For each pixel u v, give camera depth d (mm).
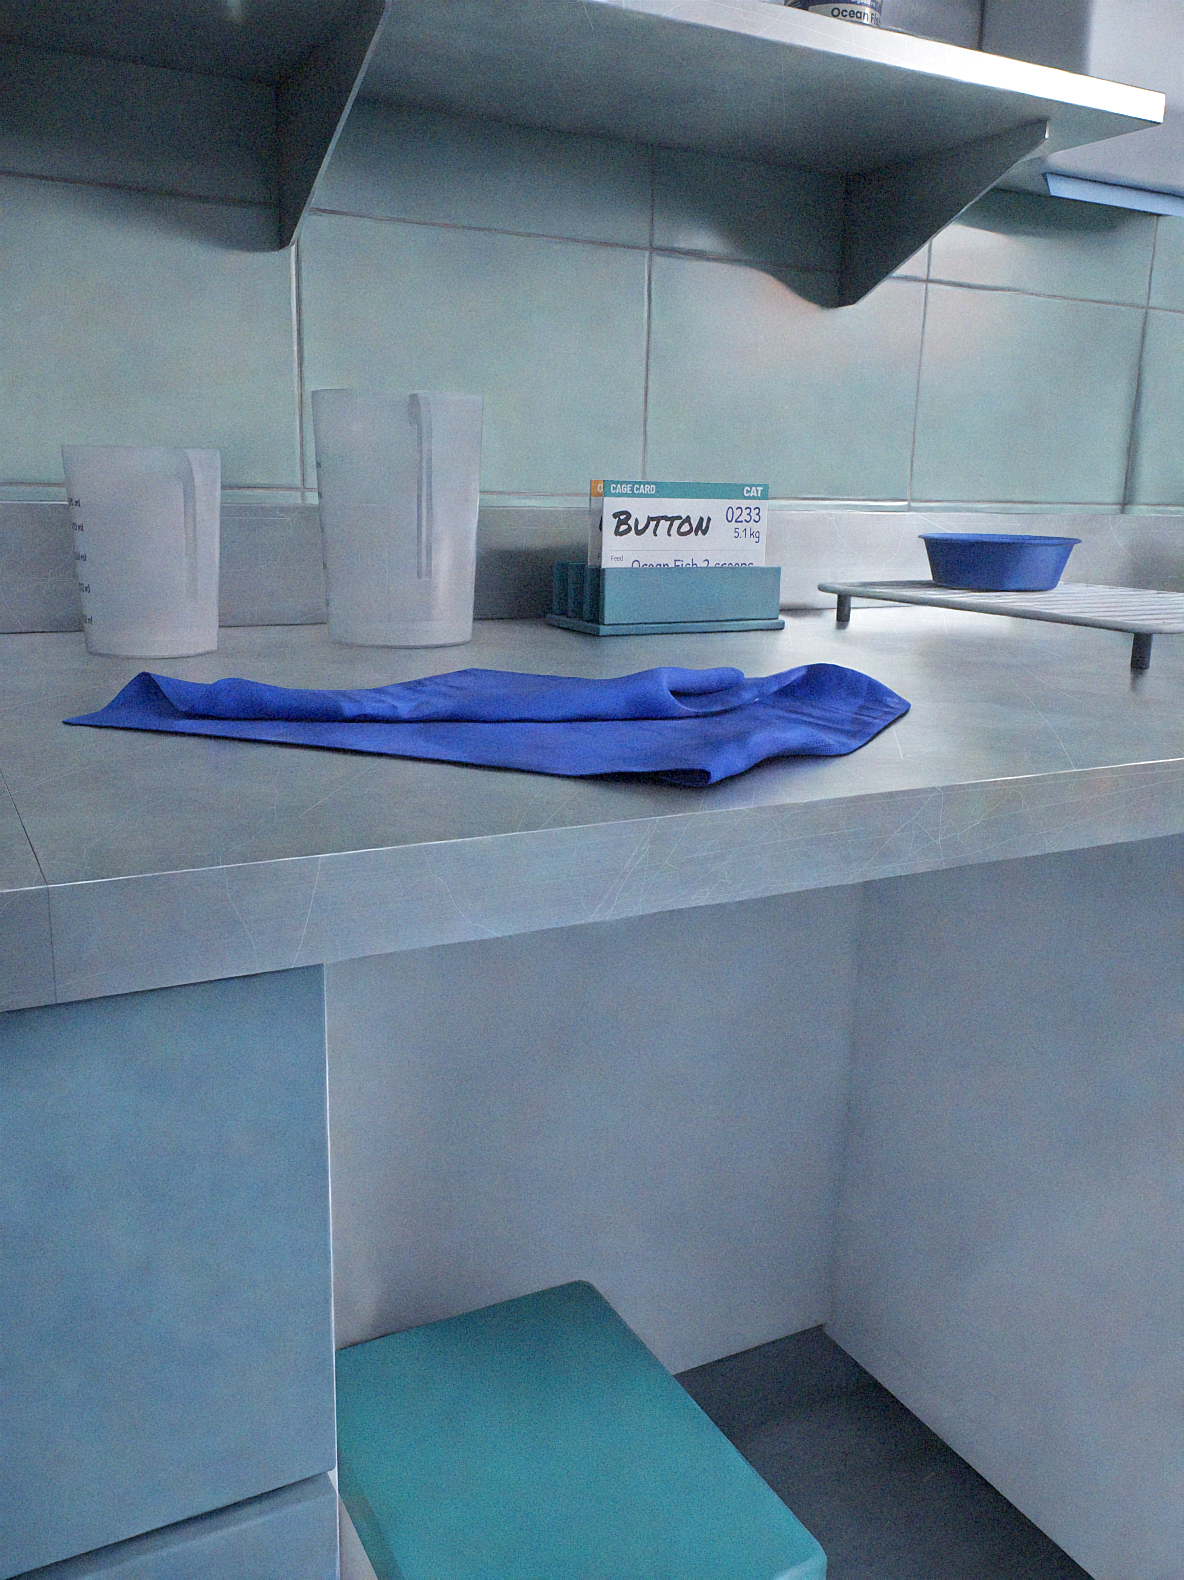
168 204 911
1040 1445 1172
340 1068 1092
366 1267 1147
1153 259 1352
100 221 894
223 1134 424
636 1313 1305
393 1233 1152
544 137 1025
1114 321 1345
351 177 964
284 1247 443
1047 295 1296
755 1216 1352
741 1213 1342
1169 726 651
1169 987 1007
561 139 1032
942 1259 1266
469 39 816
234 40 829
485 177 1010
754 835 473
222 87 911
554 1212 1229
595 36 805
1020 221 1261
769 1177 1349
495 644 907
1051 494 1357
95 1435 426
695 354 1129
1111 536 1377
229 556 959
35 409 900
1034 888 1120
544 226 1041
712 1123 1297
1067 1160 1114
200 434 954
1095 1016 1073
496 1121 1177
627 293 1087
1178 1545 1046
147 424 936
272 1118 430
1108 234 1316
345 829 426
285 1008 424
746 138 1034
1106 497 1395
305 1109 435
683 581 992
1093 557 1372
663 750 517
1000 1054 1173
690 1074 1270
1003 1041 1168
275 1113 431
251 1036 421
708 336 1131
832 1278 1426
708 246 1112
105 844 403
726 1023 1277
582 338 1077
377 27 744
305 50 845
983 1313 1222
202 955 387
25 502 889
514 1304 1064
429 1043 1127
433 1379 974
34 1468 418
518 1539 829
